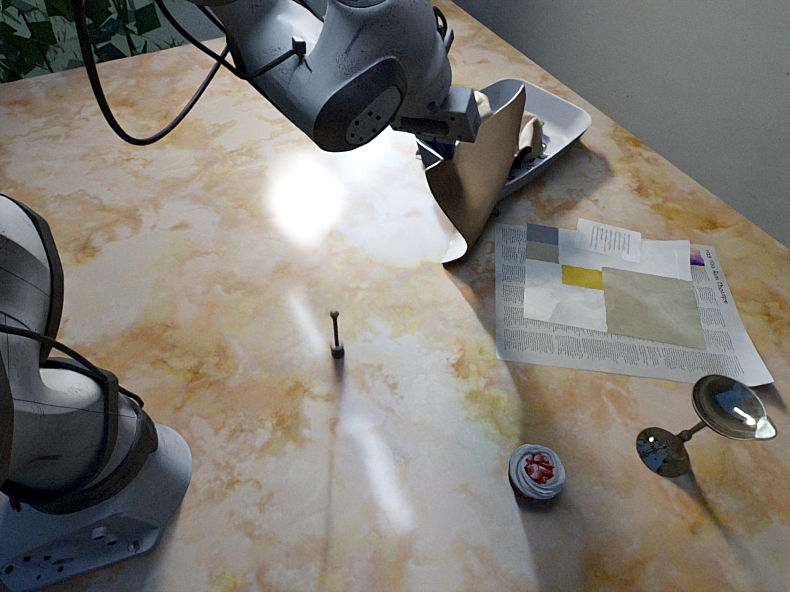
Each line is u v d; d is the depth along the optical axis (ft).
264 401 2.213
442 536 1.896
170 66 3.901
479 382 2.296
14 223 1.171
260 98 3.664
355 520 1.923
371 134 1.640
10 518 1.651
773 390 2.309
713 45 3.524
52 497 1.483
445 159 2.521
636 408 2.237
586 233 2.891
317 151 3.302
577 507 1.973
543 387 2.289
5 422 1.008
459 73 3.946
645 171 3.258
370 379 2.292
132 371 2.287
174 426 2.133
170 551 1.844
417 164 3.246
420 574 1.818
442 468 2.052
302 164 3.217
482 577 1.817
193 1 1.158
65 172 3.111
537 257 2.771
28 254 1.161
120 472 1.583
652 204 3.065
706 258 2.800
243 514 1.927
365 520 1.924
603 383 2.309
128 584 1.777
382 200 3.028
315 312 2.512
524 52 5.192
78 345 2.363
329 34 1.423
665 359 2.393
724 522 1.954
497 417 2.194
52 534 1.638
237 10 1.446
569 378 2.320
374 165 3.229
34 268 1.188
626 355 2.402
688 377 2.337
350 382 2.280
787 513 1.981
